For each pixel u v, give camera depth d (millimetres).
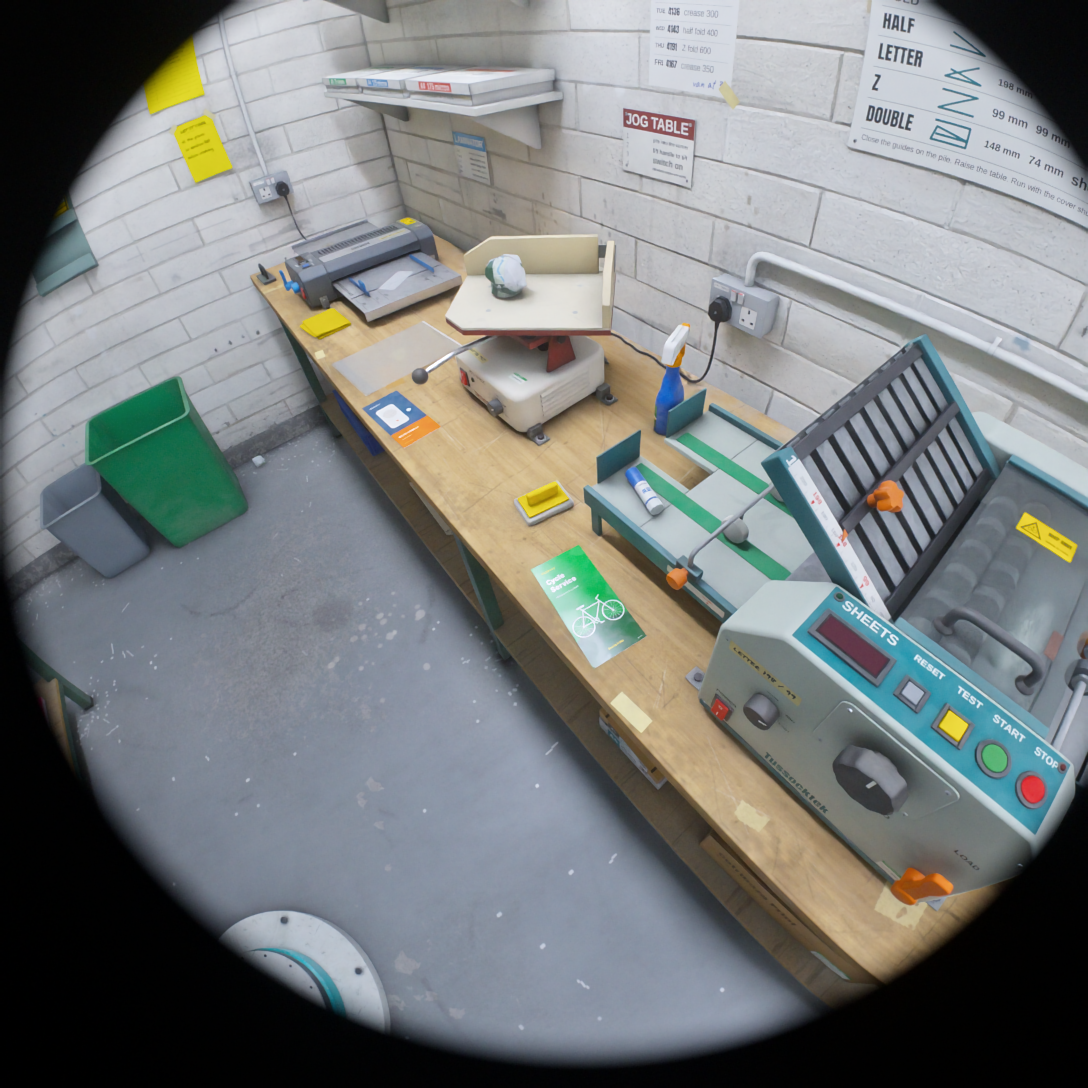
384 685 1614
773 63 784
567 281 1141
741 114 880
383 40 1665
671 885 1206
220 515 2088
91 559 1828
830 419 533
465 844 1292
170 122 1492
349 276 1647
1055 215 588
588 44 1045
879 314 880
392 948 1115
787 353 1083
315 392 2280
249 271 1968
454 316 1055
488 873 1242
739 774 651
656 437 1115
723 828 607
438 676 1631
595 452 1091
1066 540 524
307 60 1674
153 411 1952
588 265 1149
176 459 1829
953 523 577
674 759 670
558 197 1404
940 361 630
